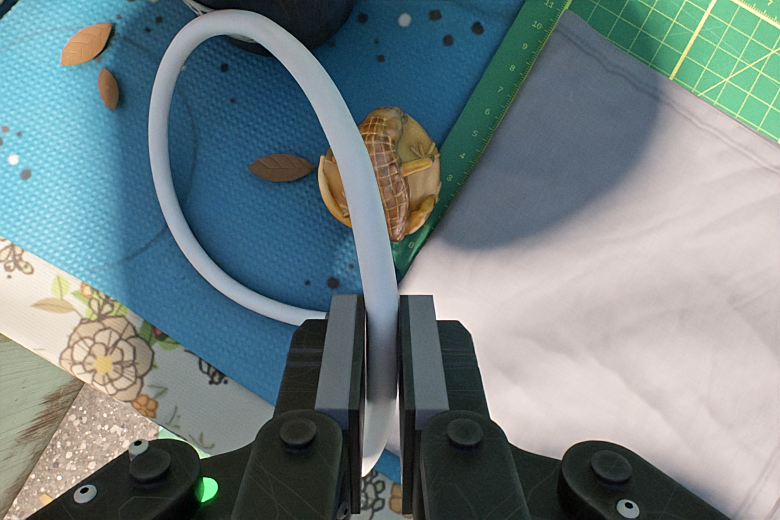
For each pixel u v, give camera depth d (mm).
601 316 231
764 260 233
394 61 241
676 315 231
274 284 236
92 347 234
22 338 234
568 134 233
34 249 233
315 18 206
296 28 207
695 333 231
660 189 234
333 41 240
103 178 236
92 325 234
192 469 78
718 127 236
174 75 206
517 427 231
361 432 103
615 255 232
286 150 238
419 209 209
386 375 120
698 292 232
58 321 234
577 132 234
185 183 237
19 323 234
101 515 72
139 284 234
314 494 75
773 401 231
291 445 81
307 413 88
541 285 230
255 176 237
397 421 229
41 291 234
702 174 234
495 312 229
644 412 229
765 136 239
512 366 230
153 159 223
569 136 233
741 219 234
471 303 229
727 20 242
